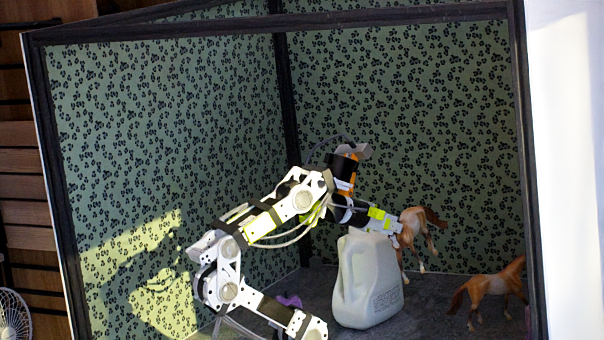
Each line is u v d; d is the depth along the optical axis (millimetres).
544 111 1830
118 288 2604
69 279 2450
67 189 2413
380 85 3033
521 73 1798
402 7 1870
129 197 2632
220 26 2076
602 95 2098
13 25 2754
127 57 2617
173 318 2781
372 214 2310
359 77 3060
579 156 1989
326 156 2294
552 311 1881
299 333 2264
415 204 3071
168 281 2762
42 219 2890
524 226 1855
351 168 2295
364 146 2315
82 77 2489
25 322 2874
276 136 3165
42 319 3054
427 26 2918
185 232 2816
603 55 2099
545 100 1833
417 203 3067
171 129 2761
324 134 3164
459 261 3045
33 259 3012
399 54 2980
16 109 2902
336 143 3151
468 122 2927
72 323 2470
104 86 2551
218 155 2930
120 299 2611
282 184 2265
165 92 2739
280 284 3155
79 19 2709
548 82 1844
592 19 2039
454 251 3045
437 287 2976
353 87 3078
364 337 2689
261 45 3092
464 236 3018
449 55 2907
